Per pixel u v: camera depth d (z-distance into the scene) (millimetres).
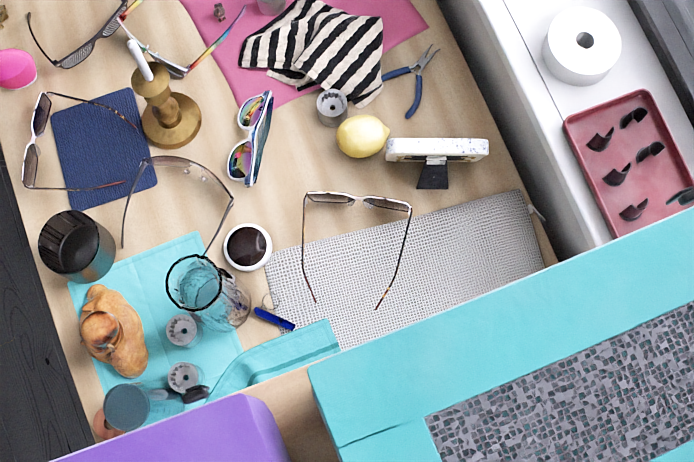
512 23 1042
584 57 989
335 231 1198
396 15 1260
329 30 1198
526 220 1186
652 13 978
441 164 1139
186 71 1203
